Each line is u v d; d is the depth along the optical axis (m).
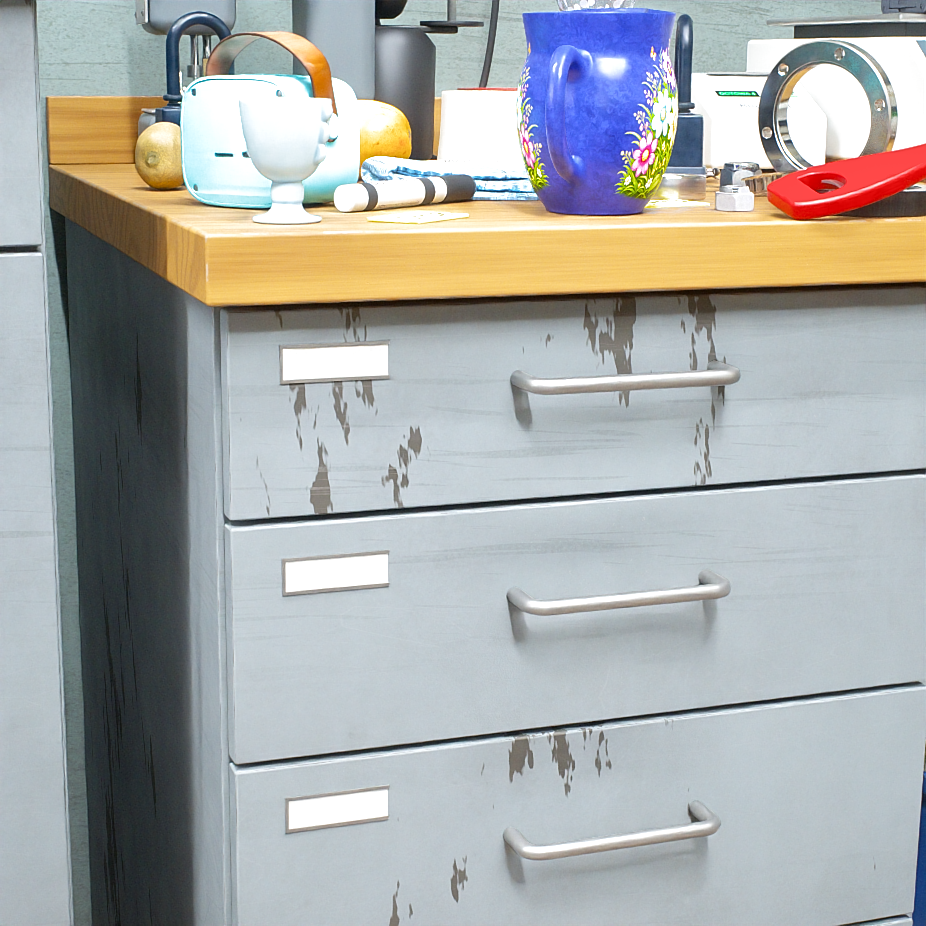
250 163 1.100
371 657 1.060
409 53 1.452
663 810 1.153
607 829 1.141
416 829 1.095
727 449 1.113
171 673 1.210
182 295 1.085
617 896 1.154
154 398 1.205
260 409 1.006
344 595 1.046
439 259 0.997
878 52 1.508
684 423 1.099
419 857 1.099
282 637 1.039
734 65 1.805
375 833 1.086
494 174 1.234
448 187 1.162
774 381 1.114
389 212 1.098
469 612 1.076
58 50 1.580
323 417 1.019
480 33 1.708
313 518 1.040
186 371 1.088
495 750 1.102
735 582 1.135
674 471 1.104
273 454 1.014
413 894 1.103
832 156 1.587
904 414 1.152
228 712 1.052
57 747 1.110
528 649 1.095
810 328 1.115
